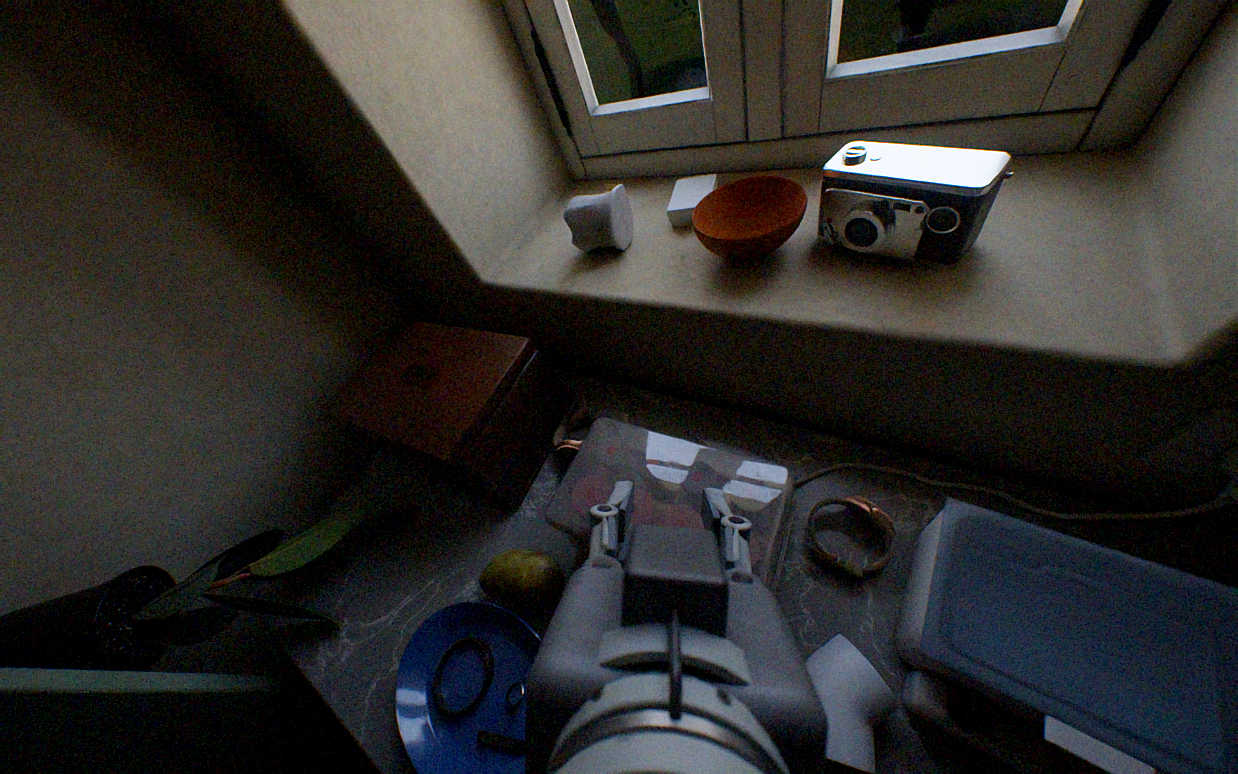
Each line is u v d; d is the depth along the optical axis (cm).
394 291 74.5
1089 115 37.8
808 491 44.1
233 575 52.3
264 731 55.2
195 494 56.9
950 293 34.9
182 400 53.8
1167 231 30.7
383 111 45.0
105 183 44.9
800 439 47.9
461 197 55.2
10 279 41.3
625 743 8.5
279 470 65.0
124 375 49.1
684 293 45.4
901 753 30.7
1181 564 32.2
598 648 11.4
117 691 40.5
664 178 63.2
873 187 36.0
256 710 52.6
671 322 46.9
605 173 67.9
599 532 19.8
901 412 41.3
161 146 47.7
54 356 44.5
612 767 8.1
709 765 8.0
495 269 61.8
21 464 44.2
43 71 40.4
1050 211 37.0
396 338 60.4
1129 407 29.8
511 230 63.7
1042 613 30.3
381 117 44.9
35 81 40.1
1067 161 40.0
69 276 44.2
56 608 43.8
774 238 39.5
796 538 41.7
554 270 56.7
